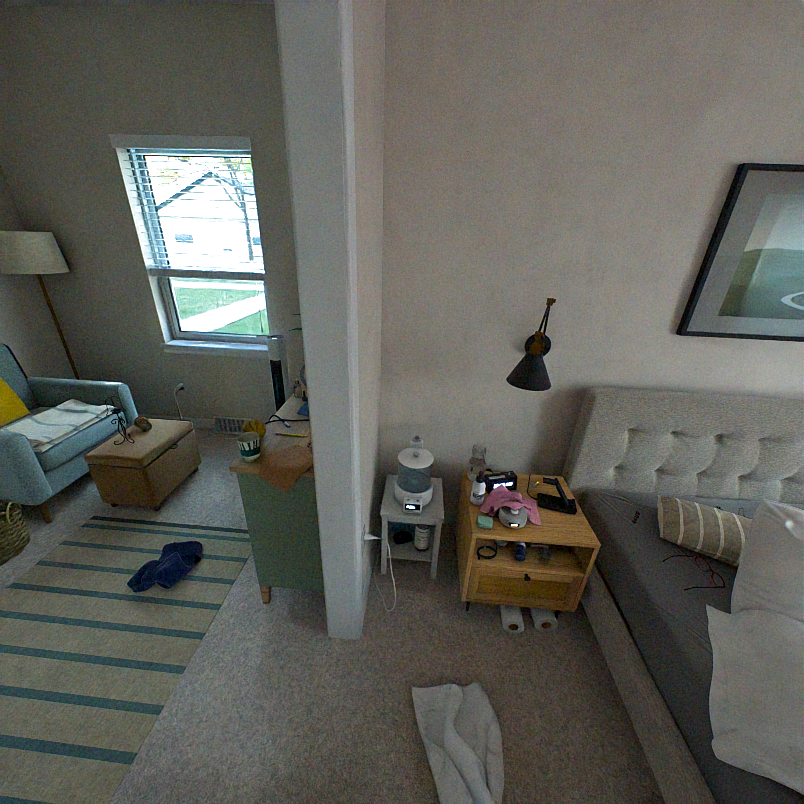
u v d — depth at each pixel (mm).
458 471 1981
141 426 2187
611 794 1099
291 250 2405
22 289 2499
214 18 1926
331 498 1178
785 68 1179
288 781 1103
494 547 1532
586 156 1326
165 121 2147
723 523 1396
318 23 676
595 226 1421
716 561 1377
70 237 2488
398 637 1515
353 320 936
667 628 1156
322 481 1151
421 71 1261
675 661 1112
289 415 1663
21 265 2257
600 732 1240
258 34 1939
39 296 2613
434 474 2003
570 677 1396
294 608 1617
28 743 1158
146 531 1994
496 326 1622
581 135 1301
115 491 2071
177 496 2273
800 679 893
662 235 1415
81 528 1998
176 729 1209
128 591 1660
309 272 874
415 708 1257
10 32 2023
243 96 2063
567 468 1802
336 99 724
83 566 1774
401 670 1399
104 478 2035
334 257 855
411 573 1808
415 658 1441
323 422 1055
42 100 2152
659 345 1599
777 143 1264
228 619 1561
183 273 2552
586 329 1595
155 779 1096
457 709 1239
